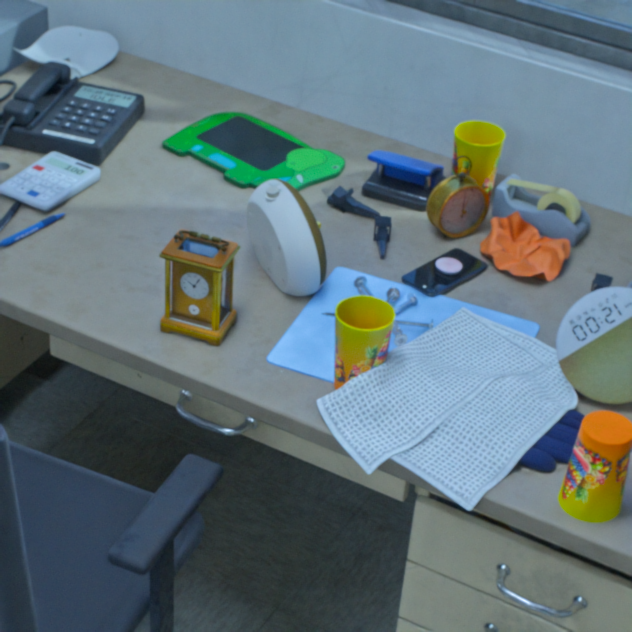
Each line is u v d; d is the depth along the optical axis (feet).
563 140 8.151
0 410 10.496
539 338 7.312
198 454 10.243
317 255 7.235
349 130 8.747
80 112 8.472
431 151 8.622
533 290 7.614
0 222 7.788
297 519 9.809
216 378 6.967
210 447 10.303
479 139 8.110
